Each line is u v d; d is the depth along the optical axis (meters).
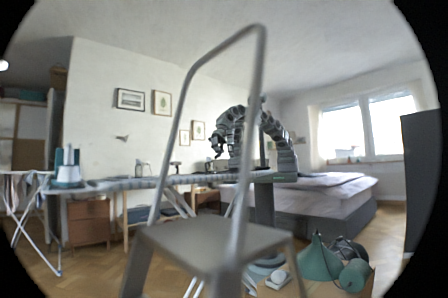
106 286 1.400
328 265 0.829
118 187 0.581
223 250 0.363
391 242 1.822
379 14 2.082
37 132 3.503
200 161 3.577
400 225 2.251
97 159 2.468
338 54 3.130
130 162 2.735
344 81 4.227
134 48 2.835
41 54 2.665
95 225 2.038
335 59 3.300
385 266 1.388
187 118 3.506
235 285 0.290
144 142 2.896
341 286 0.695
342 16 2.220
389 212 2.924
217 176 0.842
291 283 0.808
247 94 4.668
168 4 2.046
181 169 3.310
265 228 0.483
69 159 0.620
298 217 2.228
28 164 3.342
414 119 1.457
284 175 1.518
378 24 2.280
